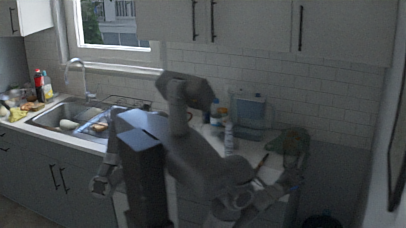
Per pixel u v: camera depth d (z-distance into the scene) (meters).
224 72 2.068
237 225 1.140
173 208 1.863
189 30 1.693
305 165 1.868
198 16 1.642
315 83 1.859
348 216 2.099
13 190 2.634
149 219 1.115
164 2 1.685
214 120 1.966
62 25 2.523
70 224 2.411
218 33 1.636
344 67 1.752
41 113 2.364
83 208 2.235
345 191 2.041
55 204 2.387
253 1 1.502
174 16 1.695
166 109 2.357
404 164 0.719
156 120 1.236
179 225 1.889
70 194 2.235
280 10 1.467
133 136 1.078
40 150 2.188
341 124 1.884
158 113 1.336
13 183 2.580
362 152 1.896
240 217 1.150
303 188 2.162
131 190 1.129
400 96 0.921
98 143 1.964
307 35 1.462
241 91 1.907
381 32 1.311
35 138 2.160
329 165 2.022
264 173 1.663
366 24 1.328
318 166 2.056
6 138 2.346
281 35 1.513
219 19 1.605
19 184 2.534
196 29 1.675
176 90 1.059
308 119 1.961
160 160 1.062
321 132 1.957
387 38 1.309
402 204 0.722
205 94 1.063
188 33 1.702
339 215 2.125
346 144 1.916
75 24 2.487
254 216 1.147
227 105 2.150
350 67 1.737
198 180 0.930
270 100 2.016
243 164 1.022
